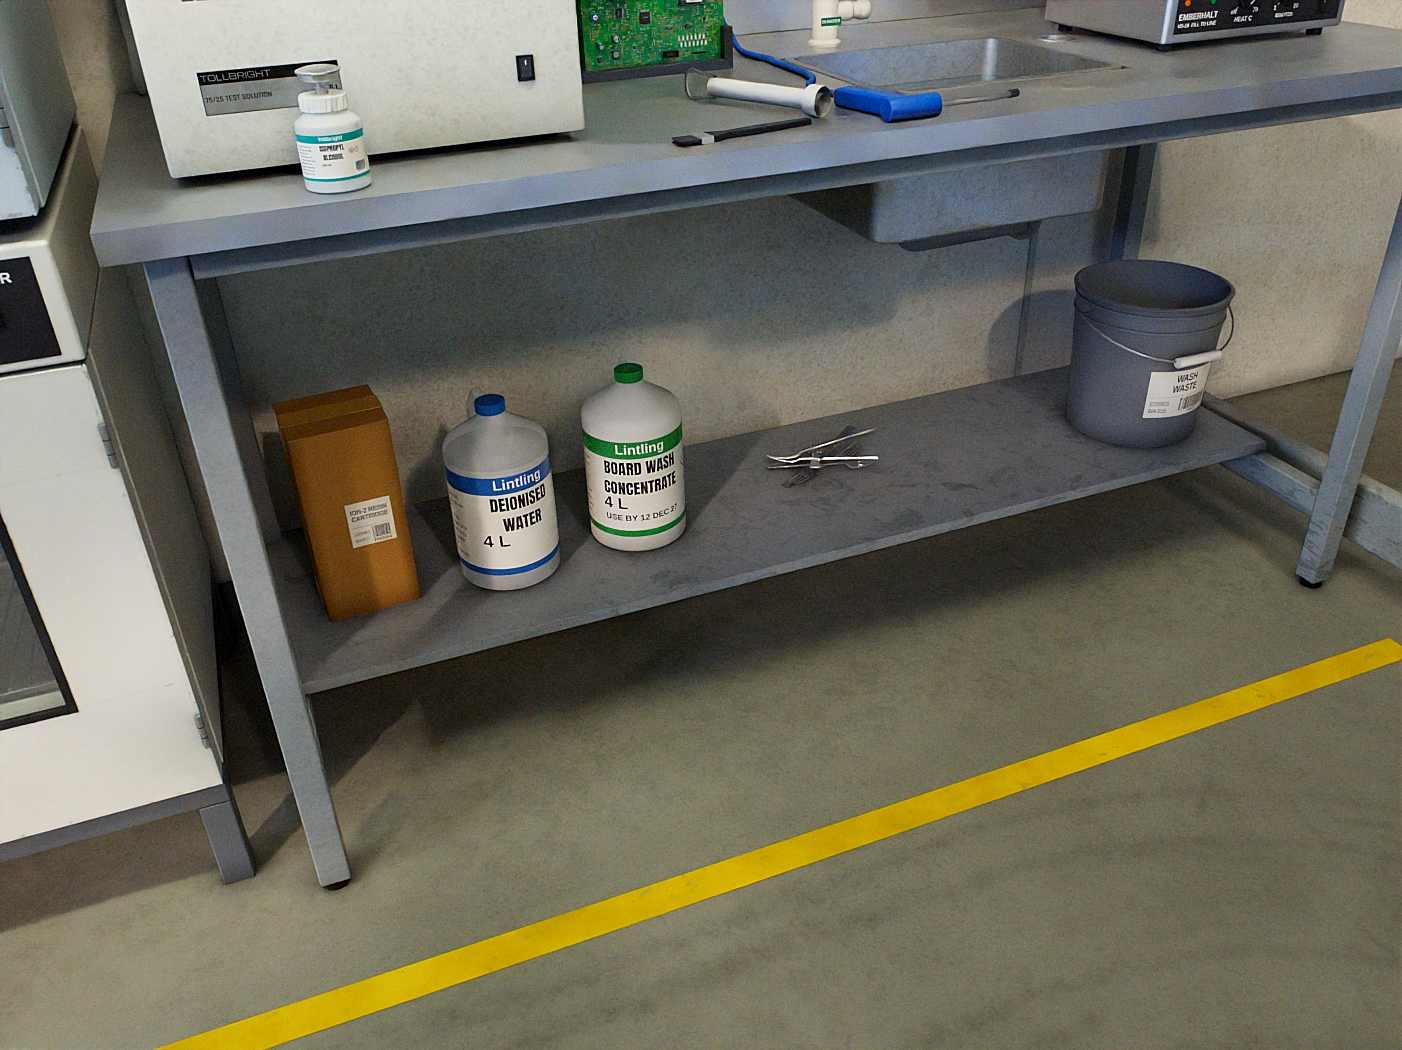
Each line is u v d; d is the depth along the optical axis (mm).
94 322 1264
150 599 1299
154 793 1420
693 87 1487
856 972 1388
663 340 2084
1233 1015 1322
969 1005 1345
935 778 1666
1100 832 1568
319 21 1096
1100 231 2342
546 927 1459
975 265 2265
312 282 1803
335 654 1632
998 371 2415
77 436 1187
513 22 1162
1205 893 1473
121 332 1471
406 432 1981
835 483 2013
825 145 1224
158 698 1361
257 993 1387
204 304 1682
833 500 1963
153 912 1498
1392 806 1591
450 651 1642
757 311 2129
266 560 1261
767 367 2195
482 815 1630
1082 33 1771
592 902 1492
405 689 1878
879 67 1704
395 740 1772
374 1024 1346
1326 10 1660
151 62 1060
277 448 1908
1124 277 2173
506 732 1780
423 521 1943
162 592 1316
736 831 1590
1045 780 1655
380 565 1690
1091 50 1639
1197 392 2058
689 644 1959
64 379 1156
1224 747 1703
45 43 1383
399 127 1168
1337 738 1712
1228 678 1838
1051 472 2024
